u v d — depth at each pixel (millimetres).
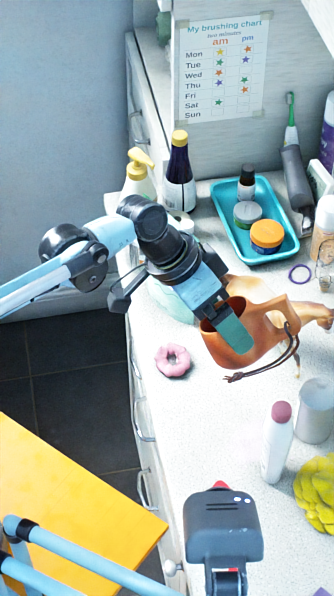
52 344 2516
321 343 1446
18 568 892
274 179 1695
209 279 1087
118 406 2383
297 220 1625
